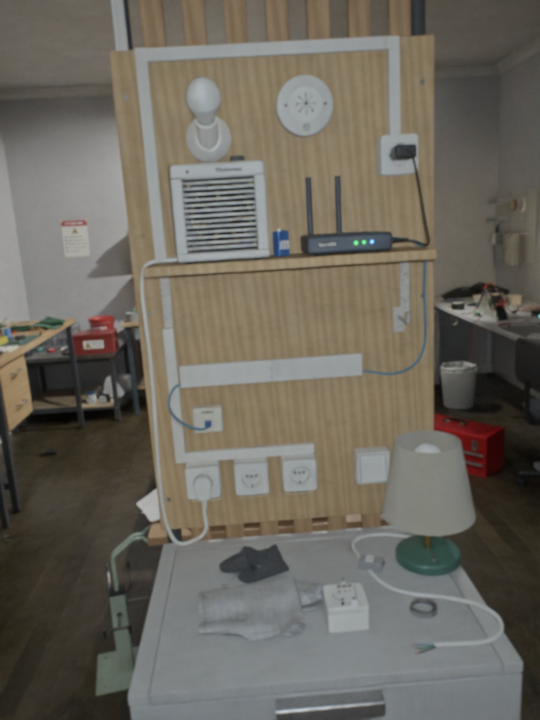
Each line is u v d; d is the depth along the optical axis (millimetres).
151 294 1212
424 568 1149
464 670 919
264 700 913
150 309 1218
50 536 3068
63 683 2059
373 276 1226
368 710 895
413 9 1140
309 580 1161
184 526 1327
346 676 913
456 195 5270
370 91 1148
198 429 1191
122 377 5132
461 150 5189
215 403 1269
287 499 1325
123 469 3872
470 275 5432
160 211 1166
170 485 1304
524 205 4687
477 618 1024
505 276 5245
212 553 1277
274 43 1110
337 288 1228
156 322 1225
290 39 3972
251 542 1311
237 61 1125
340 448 1305
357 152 1171
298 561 1228
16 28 3446
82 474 3831
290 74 1134
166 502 1312
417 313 1248
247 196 1041
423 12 1142
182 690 905
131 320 4802
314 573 1183
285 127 1126
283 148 1163
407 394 1286
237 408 1274
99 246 5214
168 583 1179
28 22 3361
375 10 3509
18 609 2483
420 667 922
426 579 1141
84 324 5355
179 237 1049
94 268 5253
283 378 1246
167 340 1222
